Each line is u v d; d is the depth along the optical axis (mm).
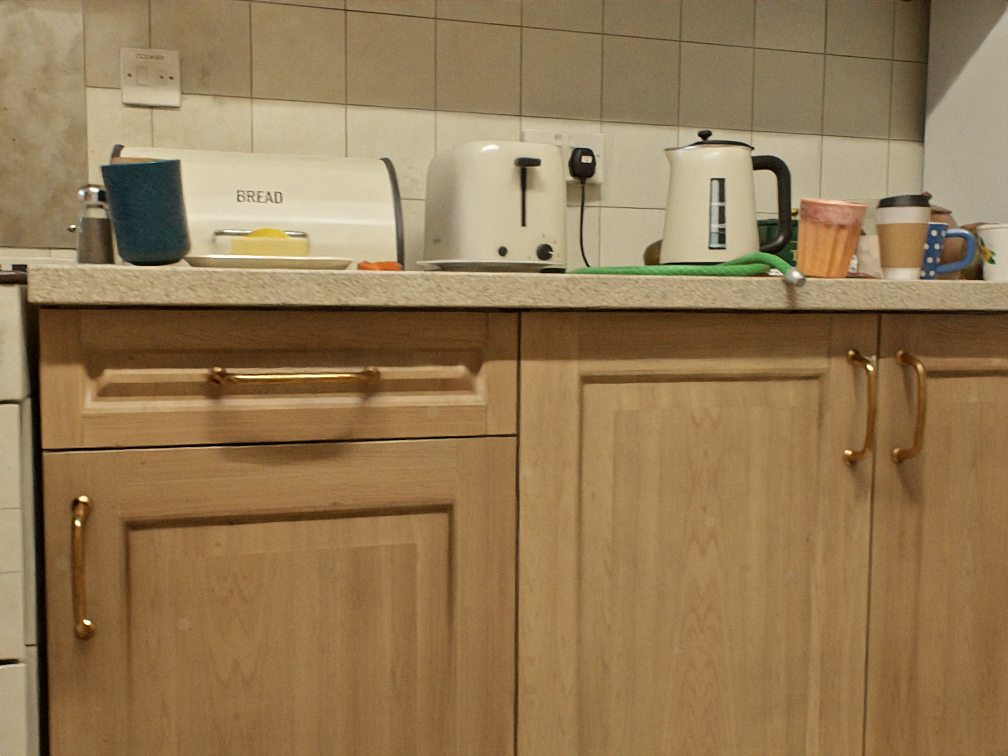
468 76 1650
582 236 1679
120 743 1016
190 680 1032
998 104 1696
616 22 1718
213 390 1021
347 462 1061
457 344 1087
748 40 1793
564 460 1133
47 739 1054
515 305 1068
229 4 1534
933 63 1846
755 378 1205
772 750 1245
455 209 1356
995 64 1702
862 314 1233
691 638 1200
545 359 1117
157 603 1019
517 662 1138
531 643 1138
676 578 1187
